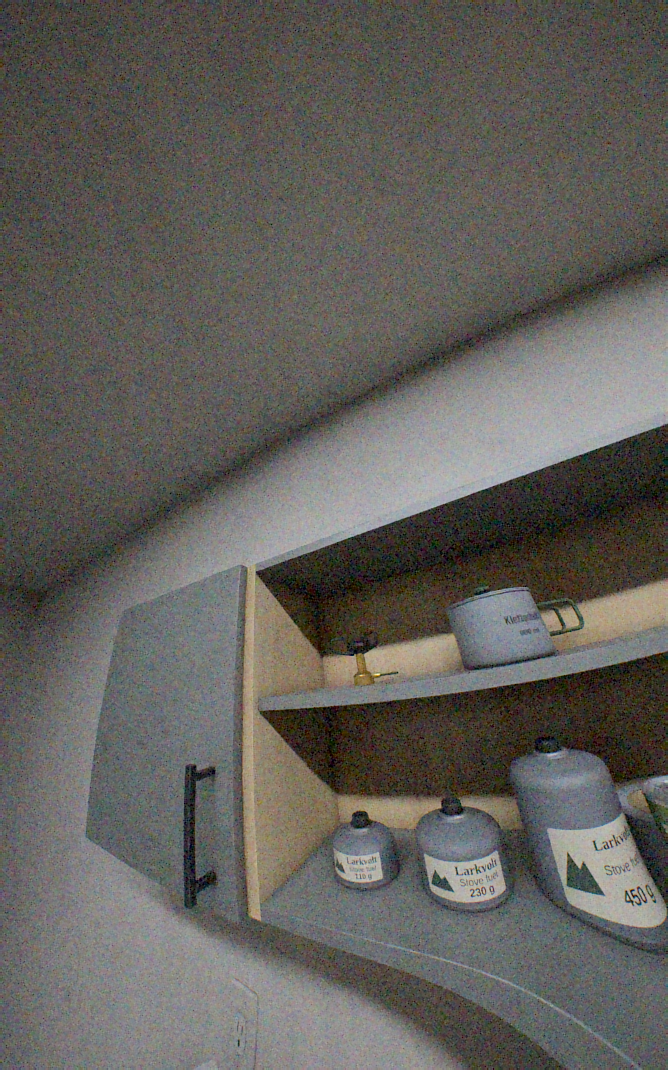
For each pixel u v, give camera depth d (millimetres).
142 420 912
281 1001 337
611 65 361
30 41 307
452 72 343
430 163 434
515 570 464
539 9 325
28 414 787
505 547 488
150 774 367
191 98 335
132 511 1355
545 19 330
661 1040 126
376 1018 287
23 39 307
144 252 511
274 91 339
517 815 321
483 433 634
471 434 650
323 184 458
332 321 725
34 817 923
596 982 139
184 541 1135
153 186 411
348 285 648
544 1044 131
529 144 408
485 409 660
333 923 208
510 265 616
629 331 540
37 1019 534
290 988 339
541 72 353
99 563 1619
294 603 549
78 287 533
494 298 694
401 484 692
